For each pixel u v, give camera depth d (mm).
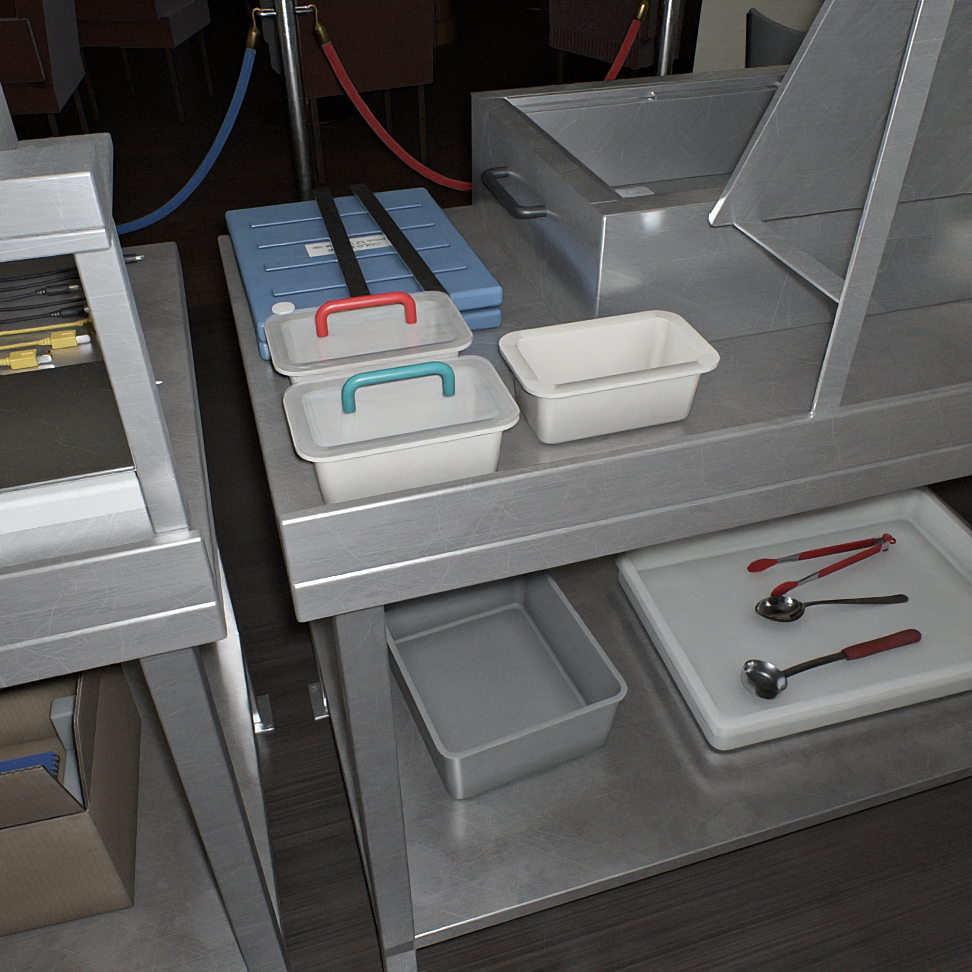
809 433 718
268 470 761
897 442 757
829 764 1267
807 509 774
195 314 2793
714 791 1234
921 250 936
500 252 1097
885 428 742
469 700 1351
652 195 842
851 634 1442
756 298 909
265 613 1810
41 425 684
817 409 722
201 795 808
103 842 1023
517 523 682
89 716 1007
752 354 906
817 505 774
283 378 873
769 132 684
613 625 1473
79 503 644
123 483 648
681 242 844
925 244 933
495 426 695
